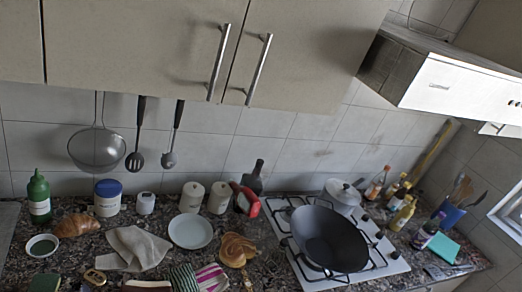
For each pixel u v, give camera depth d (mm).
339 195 1384
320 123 1353
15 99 871
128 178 1177
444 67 693
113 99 970
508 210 1617
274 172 1445
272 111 1220
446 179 1826
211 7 587
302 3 644
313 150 1446
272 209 1403
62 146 1006
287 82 753
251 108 1176
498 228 1573
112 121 1014
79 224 994
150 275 974
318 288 1119
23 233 959
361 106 1378
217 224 1237
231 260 1067
